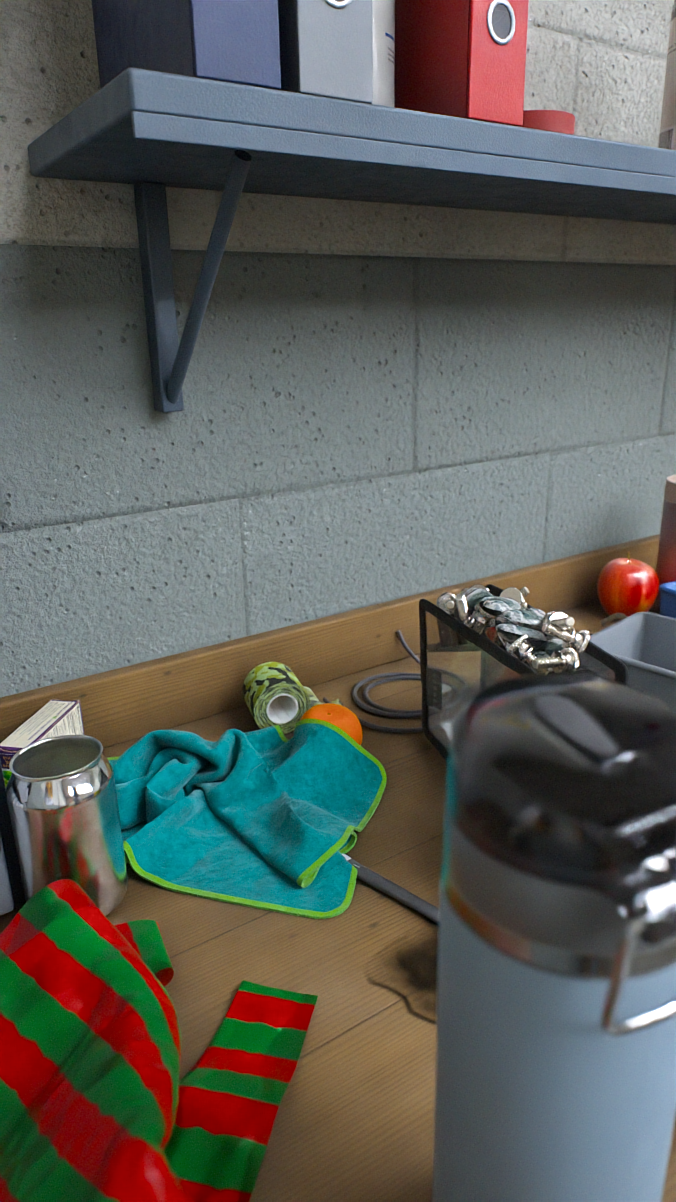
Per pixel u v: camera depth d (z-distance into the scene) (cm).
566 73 85.7
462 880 23.2
